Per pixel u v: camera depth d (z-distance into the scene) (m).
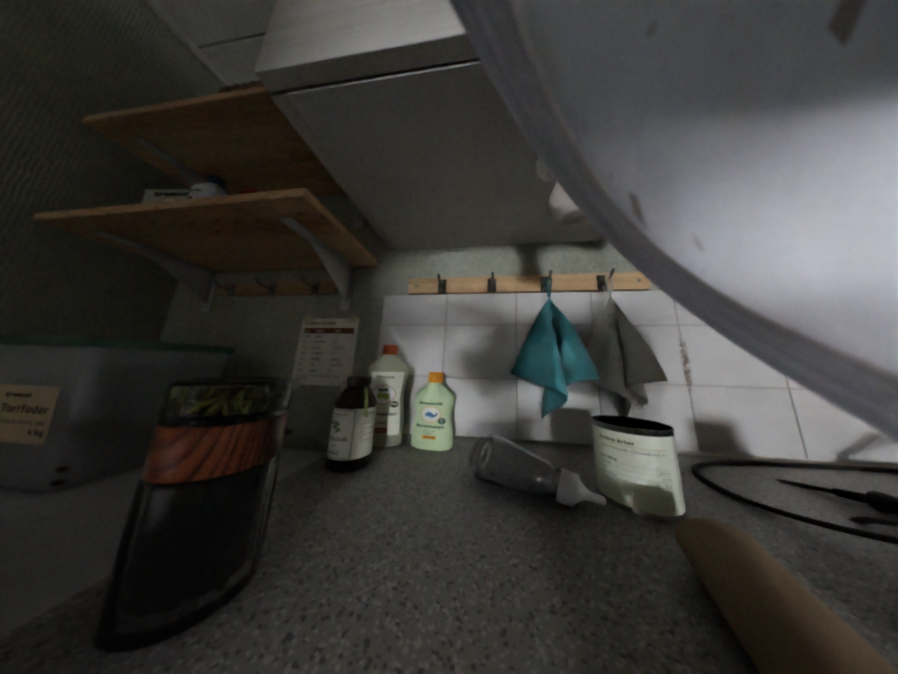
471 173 0.334
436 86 0.231
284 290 0.568
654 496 0.214
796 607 0.101
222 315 0.596
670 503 0.212
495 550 0.171
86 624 0.116
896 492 0.274
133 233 0.437
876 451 0.355
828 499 0.254
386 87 0.233
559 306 0.471
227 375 0.555
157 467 0.122
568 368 0.374
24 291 0.427
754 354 0.051
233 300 0.602
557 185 0.275
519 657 0.108
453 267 0.534
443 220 0.443
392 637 0.114
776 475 0.312
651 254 0.052
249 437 0.140
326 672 0.101
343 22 0.221
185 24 0.622
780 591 0.108
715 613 0.130
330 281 0.555
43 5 0.440
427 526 0.194
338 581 0.143
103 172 0.513
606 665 0.106
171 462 0.122
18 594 0.166
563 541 0.181
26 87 0.425
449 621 0.122
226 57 0.688
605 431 0.250
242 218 0.382
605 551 0.173
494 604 0.132
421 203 0.398
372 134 0.281
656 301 0.447
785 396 0.386
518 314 0.480
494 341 0.474
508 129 0.271
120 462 0.341
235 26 0.623
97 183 0.505
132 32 0.551
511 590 0.140
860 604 0.138
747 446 0.378
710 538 0.145
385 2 0.219
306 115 0.261
